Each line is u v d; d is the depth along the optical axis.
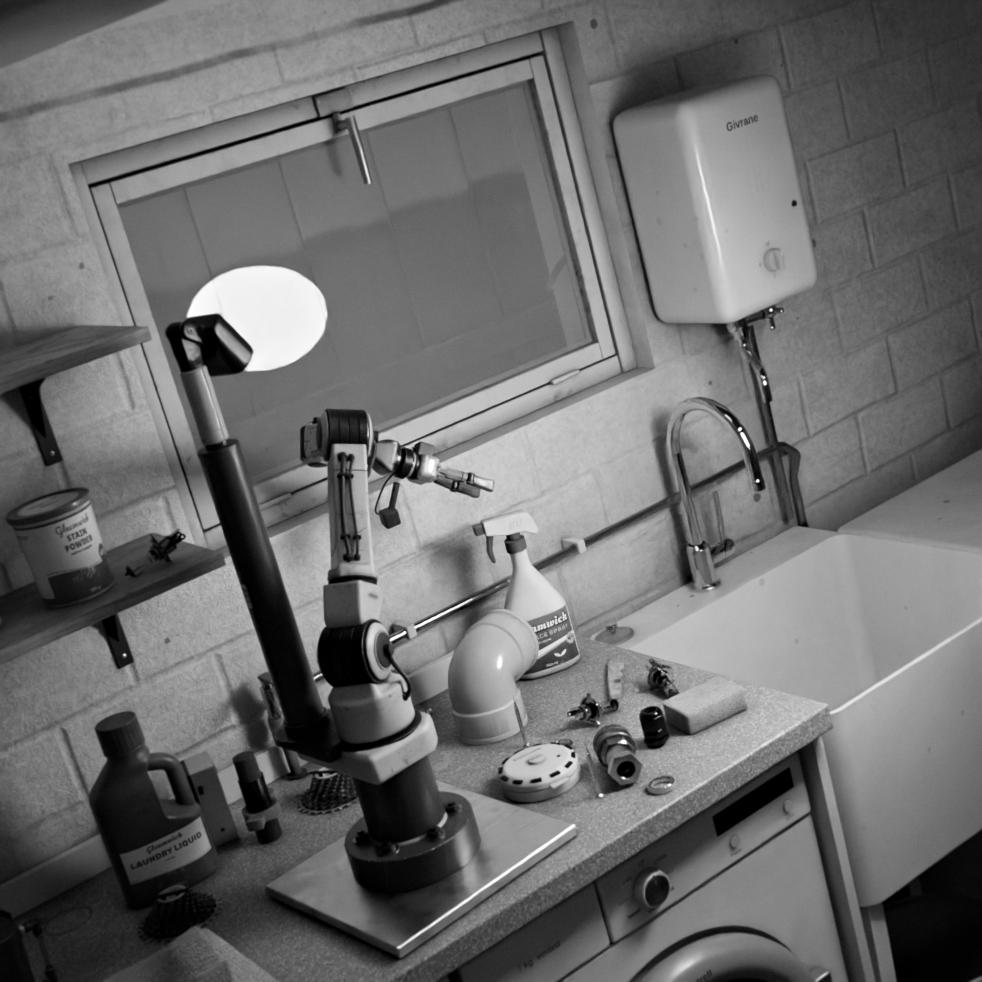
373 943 1.894
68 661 2.233
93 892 2.223
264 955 1.944
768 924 2.244
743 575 2.823
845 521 3.084
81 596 2.030
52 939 2.124
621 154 2.656
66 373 2.190
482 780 2.239
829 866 2.298
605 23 2.644
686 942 2.170
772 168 2.614
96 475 2.229
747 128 2.574
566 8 2.597
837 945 2.330
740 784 2.106
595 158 2.694
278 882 2.075
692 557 2.787
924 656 2.339
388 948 1.868
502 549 2.633
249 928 2.016
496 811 2.105
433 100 2.531
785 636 2.841
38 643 1.958
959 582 2.698
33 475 2.178
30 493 2.178
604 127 2.664
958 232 3.183
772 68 2.861
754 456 2.580
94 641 2.251
